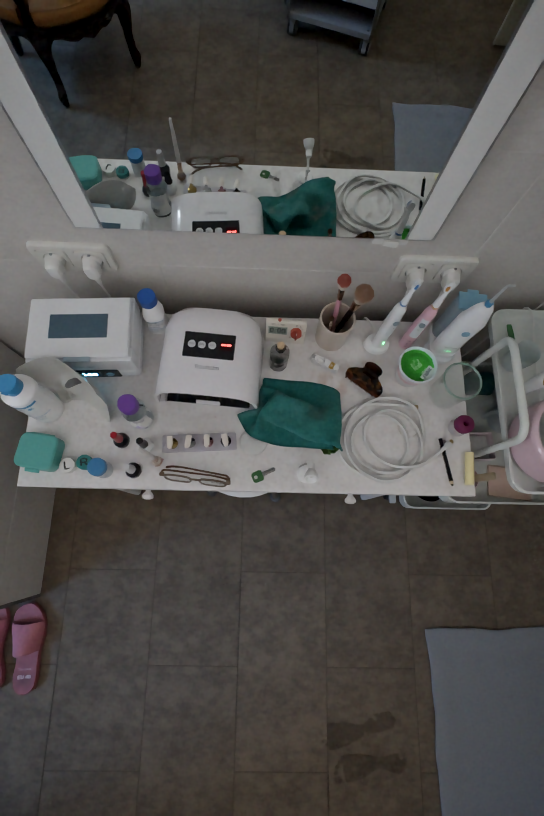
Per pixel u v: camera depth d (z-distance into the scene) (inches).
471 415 49.39
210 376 32.92
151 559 61.05
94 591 59.74
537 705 57.60
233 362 33.35
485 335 45.35
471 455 35.05
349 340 38.14
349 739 56.12
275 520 62.98
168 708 56.38
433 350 36.82
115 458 34.80
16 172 25.52
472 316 30.95
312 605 60.16
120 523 62.18
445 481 35.17
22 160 24.67
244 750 55.44
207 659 58.01
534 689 58.11
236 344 33.75
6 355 49.72
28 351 32.26
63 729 55.40
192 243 31.59
